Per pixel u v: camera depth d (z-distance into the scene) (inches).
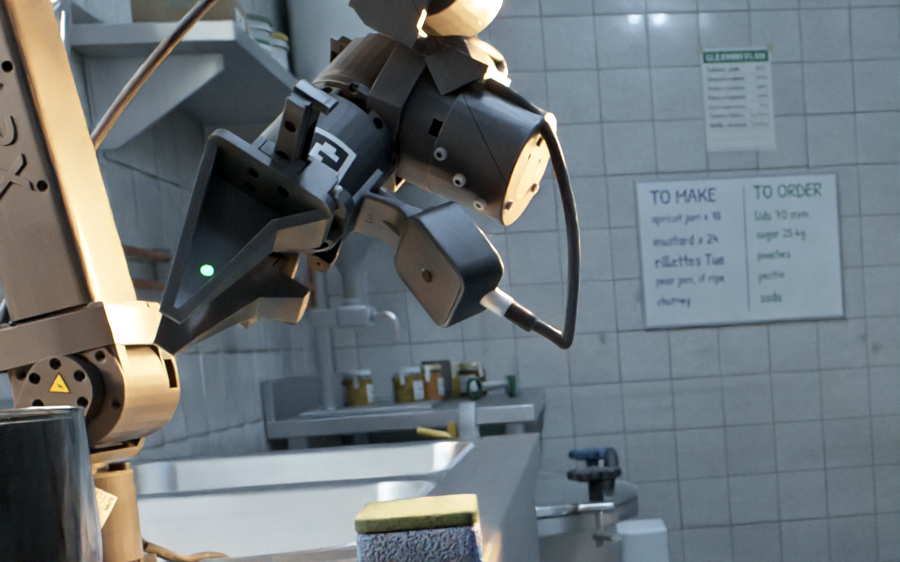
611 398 174.90
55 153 29.41
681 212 172.85
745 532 179.36
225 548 52.53
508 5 167.51
